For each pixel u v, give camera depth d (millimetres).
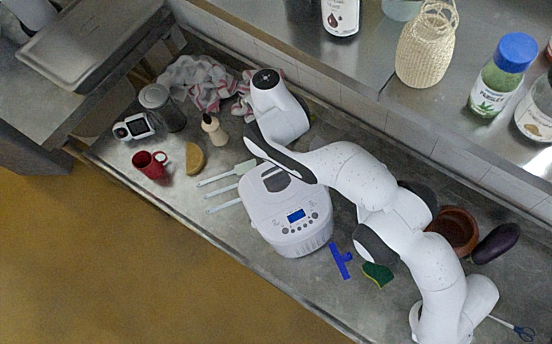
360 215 1095
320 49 662
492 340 1243
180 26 1555
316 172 805
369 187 734
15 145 2087
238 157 1477
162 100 1354
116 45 1401
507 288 1292
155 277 2262
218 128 1413
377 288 1307
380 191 733
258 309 2185
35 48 1412
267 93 874
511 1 679
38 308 2229
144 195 1434
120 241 2337
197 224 1399
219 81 1499
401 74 612
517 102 617
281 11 690
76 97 1418
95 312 2211
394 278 1315
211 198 1429
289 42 669
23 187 2471
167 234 2341
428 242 756
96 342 2159
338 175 773
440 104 620
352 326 1271
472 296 909
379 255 766
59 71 1376
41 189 2462
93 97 1439
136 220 2376
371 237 762
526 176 594
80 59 1389
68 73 1372
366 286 1310
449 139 629
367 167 747
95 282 2265
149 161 1466
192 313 2191
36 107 1411
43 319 2209
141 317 2193
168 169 1472
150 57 2239
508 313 1267
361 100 1306
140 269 2280
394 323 1270
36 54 1403
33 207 2426
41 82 1444
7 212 2421
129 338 2160
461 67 641
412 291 1300
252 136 873
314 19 682
